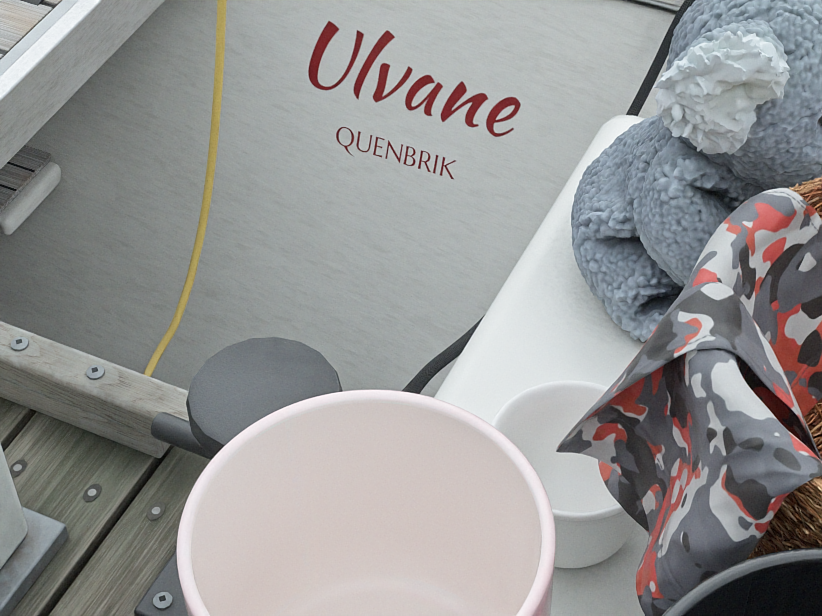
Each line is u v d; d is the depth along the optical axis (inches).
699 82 27.52
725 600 21.82
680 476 25.25
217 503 24.92
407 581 28.40
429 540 27.86
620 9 81.16
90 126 96.52
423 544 27.99
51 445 61.53
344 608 28.14
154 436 54.19
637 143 32.14
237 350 51.37
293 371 50.72
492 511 26.13
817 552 21.78
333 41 88.21
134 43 93.42
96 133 96.50
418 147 88.16
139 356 100.52
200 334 98.09
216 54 78.56
